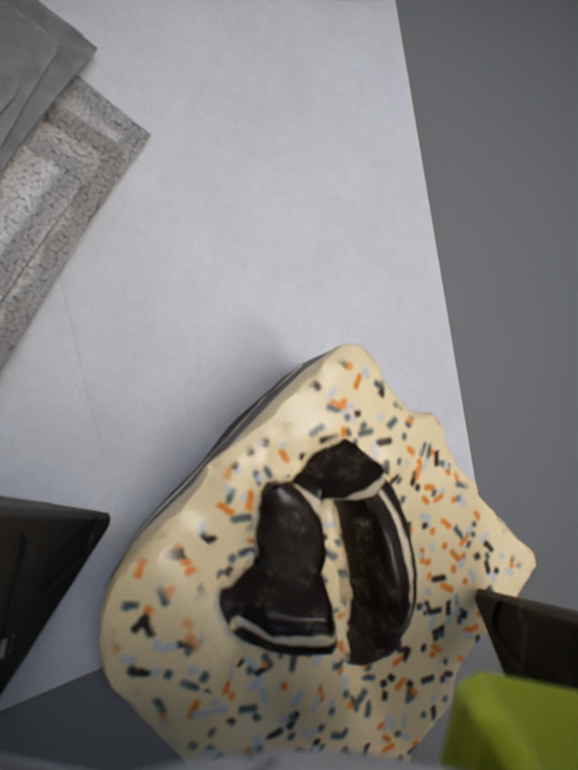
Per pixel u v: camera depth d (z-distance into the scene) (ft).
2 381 0.392
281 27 0.476
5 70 0.357
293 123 0.483
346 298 0.509
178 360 0.444
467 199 0.569
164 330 0.439
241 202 0.464
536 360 0.615
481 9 0.571
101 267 0.418
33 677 0.404
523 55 0.597
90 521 0.354
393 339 0.532
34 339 0.400
